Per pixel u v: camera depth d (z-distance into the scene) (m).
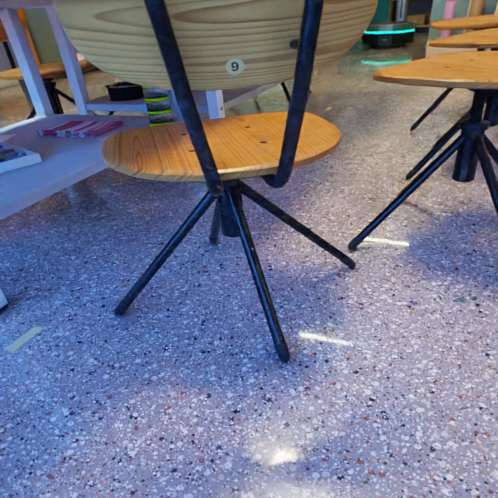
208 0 0.535
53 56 4.501
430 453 0.686
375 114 2.460
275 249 1.257
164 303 1.069
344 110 2.584
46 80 2.097
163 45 0.514
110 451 0.726
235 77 0.606
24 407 0.818
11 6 0.958
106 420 0.782
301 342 0.920
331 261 1.182
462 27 1.784
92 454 0.723
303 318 0.986
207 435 0.742
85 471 0.697
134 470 0.694
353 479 0.658
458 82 0.856
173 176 0.704
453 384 0.800
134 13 0.535
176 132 0.910
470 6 3.391
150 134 0.908
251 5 0.548
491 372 0.817
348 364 0.859
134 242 1.350
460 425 0.725
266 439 0.728
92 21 0.537
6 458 0.726
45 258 1.301
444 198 1.471
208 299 1.071
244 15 0.554
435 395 0.781
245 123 0.936
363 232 1.196
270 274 1.147
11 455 0.731
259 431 0.742
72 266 1.251
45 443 0.747
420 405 0.765
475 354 0.859
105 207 1.596
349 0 0.577
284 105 2.799
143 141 0.866
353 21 0.598
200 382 0.844
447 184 1.568
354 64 4.045
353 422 0.745
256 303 1.044
